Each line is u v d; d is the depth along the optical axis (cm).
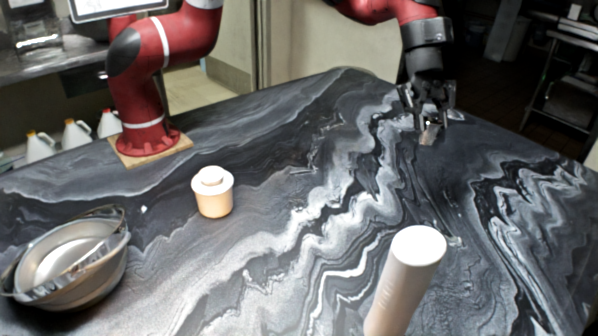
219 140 107.4
